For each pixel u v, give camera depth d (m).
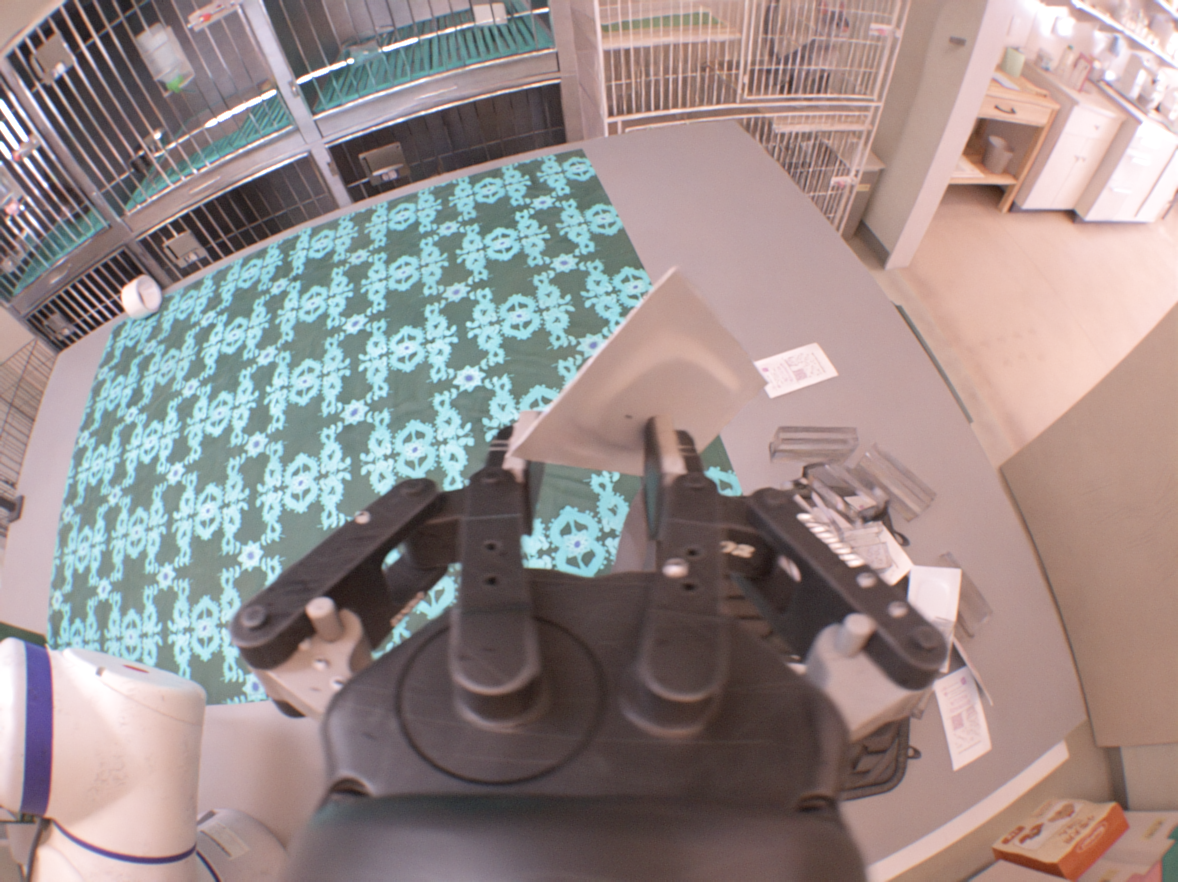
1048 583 1.125
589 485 0.601
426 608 0.549
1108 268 1.710
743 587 0.117
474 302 0.759
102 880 0.183
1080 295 1.632
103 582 0.592
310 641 0.082
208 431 0.702
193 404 0.737
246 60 1.087
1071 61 1.343
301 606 0.080
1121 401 0.785
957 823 0.362
